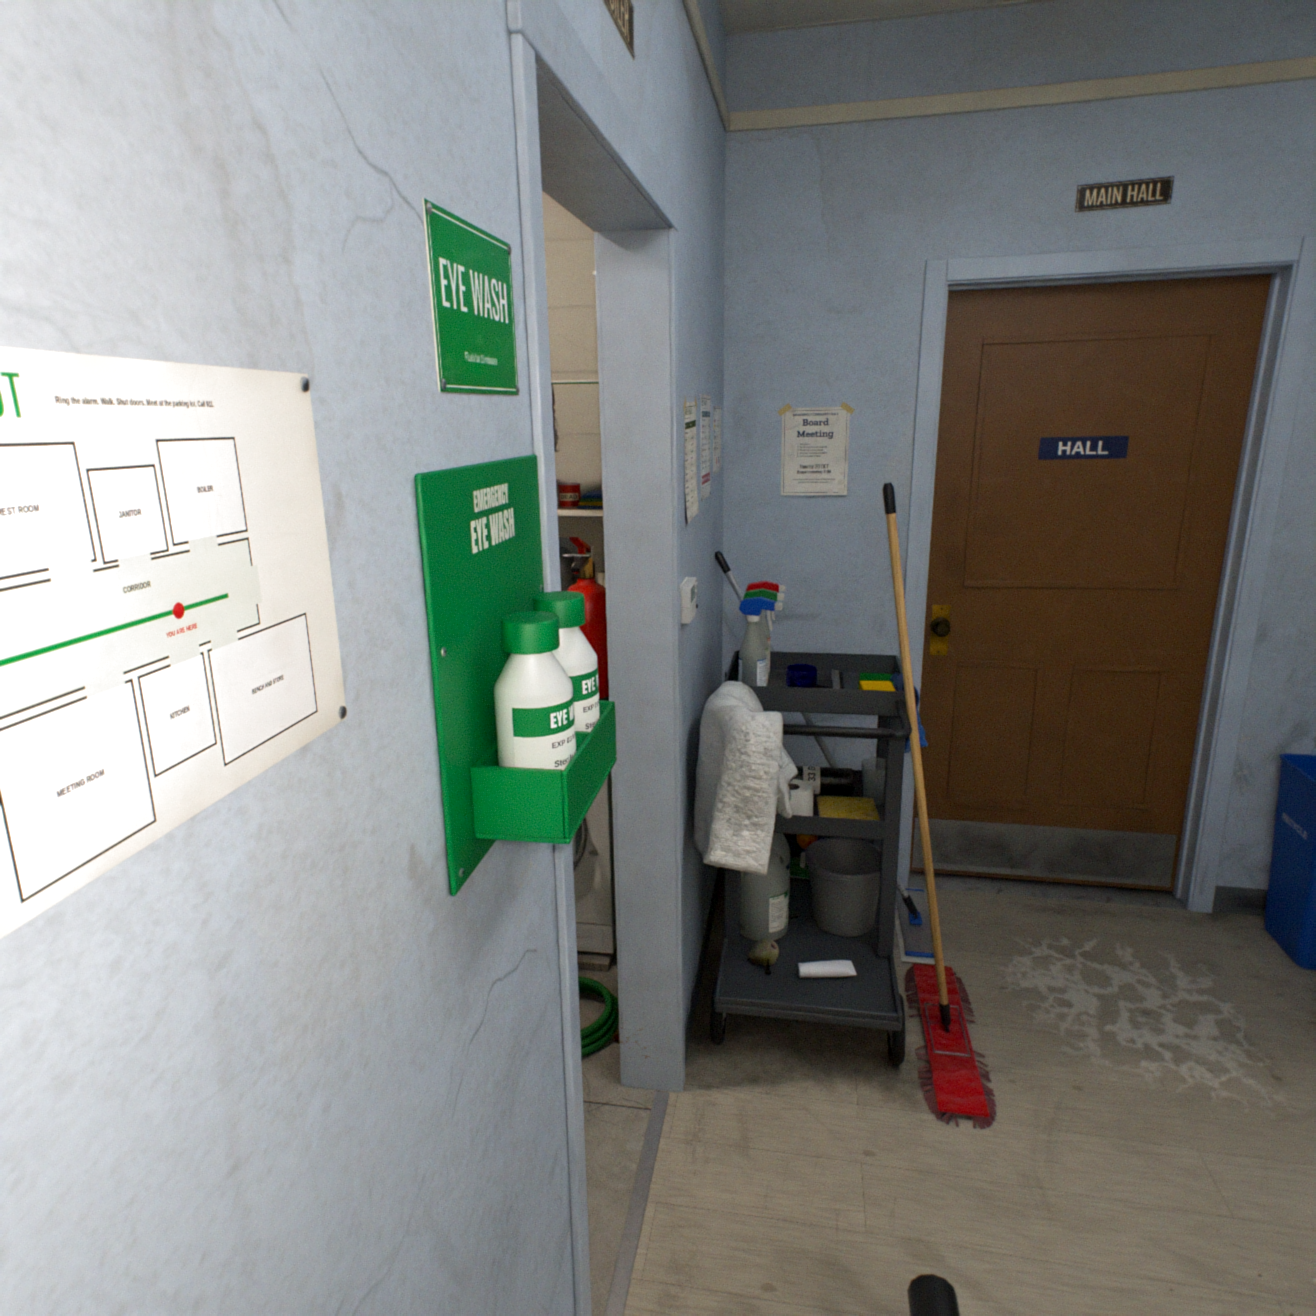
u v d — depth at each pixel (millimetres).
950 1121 2216
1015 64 2565
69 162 370
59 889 371
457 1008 803
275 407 504
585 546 2049
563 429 3053
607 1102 2287
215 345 457
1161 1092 2308
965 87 2599
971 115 2614
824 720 3164
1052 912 3103
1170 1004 2635
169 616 426
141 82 407
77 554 374
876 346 2814
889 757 2391
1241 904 3076
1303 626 2818
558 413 3041
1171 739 3069
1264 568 2782
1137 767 3114
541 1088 1075
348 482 587
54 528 362
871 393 2853
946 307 2807
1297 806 2782
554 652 878
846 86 2648
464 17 759
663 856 2144
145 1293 434
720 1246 1901
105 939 398
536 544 966
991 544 3002
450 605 740
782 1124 2210
